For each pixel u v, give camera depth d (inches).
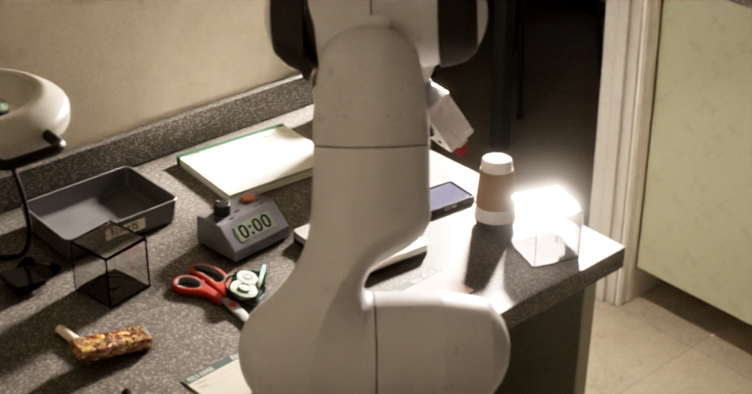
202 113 87.47
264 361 46.65
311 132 89.14
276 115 91.58
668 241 123.48
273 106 91.13
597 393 116.12
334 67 46.53
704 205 118.56
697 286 121.91
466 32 48.72
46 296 71.58
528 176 154.51
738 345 121.47
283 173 82.47
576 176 154.02
